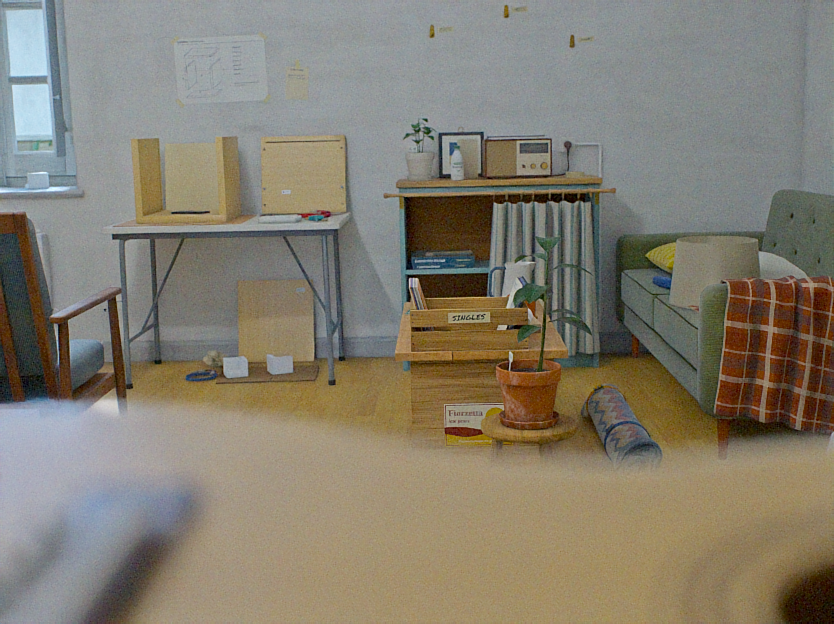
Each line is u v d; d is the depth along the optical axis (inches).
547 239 111.42
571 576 8.45
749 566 8.58
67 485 10.91
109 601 7.58
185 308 205.69
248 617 7.84
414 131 192.80
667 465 11.15
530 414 113.85
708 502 9.98
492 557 8.85
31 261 118.14
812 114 192.16
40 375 127.05
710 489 10.34
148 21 196.90
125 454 11.93
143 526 8.72
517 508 9.95
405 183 187.33
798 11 194.10
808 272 167.99
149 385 187.19
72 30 197.47
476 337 123.46
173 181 200.20
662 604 7.93
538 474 10.92
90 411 13.88
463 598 8.09
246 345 203.60
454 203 200.20
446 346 123.65
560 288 189.34
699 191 199.86
